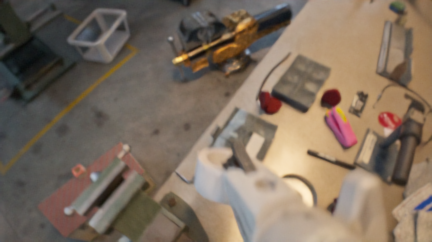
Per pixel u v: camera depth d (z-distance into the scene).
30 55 2.255
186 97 1.872
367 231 0.152
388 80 0.761
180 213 0.513
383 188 0.547
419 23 0.989
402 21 0.902
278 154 0.609
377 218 0.152
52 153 1.589
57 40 2.380
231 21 1.758
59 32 2.469
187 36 1.554
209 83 1.957
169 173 1.504
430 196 0.476
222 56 1.859
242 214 0.198
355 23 0.959
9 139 1.656
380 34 0.917
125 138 1.659
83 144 1.632
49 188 1.437
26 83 1.905
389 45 0.853
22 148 1.610
